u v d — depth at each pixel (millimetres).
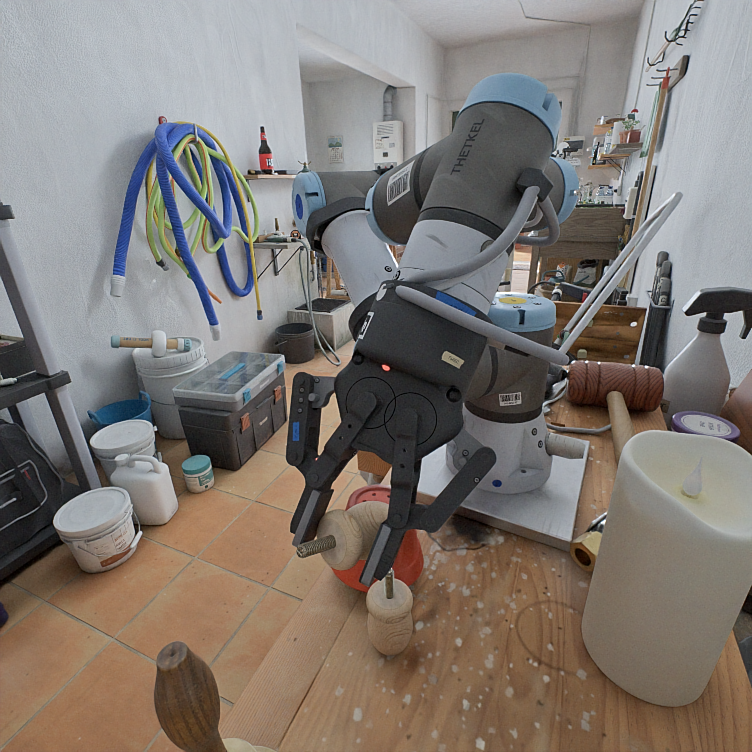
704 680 294
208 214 2087
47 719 1078
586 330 1620
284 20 2933
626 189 3472
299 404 273
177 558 1536
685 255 1341
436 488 499
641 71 3525
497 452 478
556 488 493
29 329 1427
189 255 2119
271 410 2216
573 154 5718
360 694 316
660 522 256
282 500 1802
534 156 249
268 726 299
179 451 2163
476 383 420
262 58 2791
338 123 5754
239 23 2578
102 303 2052
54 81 1742
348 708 307
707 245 1138
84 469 1647
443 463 543
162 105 2195
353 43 3773
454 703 308
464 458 244
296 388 275
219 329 2382
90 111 1880
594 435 621
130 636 1273
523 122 244
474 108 254
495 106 246
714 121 1253
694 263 1229
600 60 5309
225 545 1586
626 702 306
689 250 1301
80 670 1188
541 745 284
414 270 248
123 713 1086
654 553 265
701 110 1412
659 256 1610
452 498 242
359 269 457
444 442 252
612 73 5308
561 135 5756
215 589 1413
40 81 1698
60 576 1480
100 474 2007
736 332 861
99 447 1720
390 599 324
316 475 263
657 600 272
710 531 241
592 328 1609
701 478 271
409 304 238
